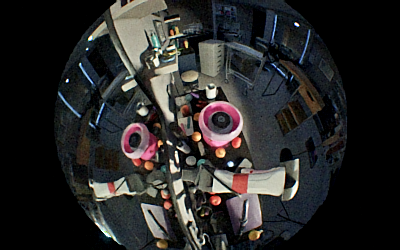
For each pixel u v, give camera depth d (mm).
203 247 159
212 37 2306
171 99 726
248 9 1171
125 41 140
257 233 158
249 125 1448
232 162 510
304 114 910
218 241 187
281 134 1286
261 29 2220
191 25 2080
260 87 1863
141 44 251
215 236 245
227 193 421
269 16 798
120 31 93
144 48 286
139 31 203
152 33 249
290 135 1240
